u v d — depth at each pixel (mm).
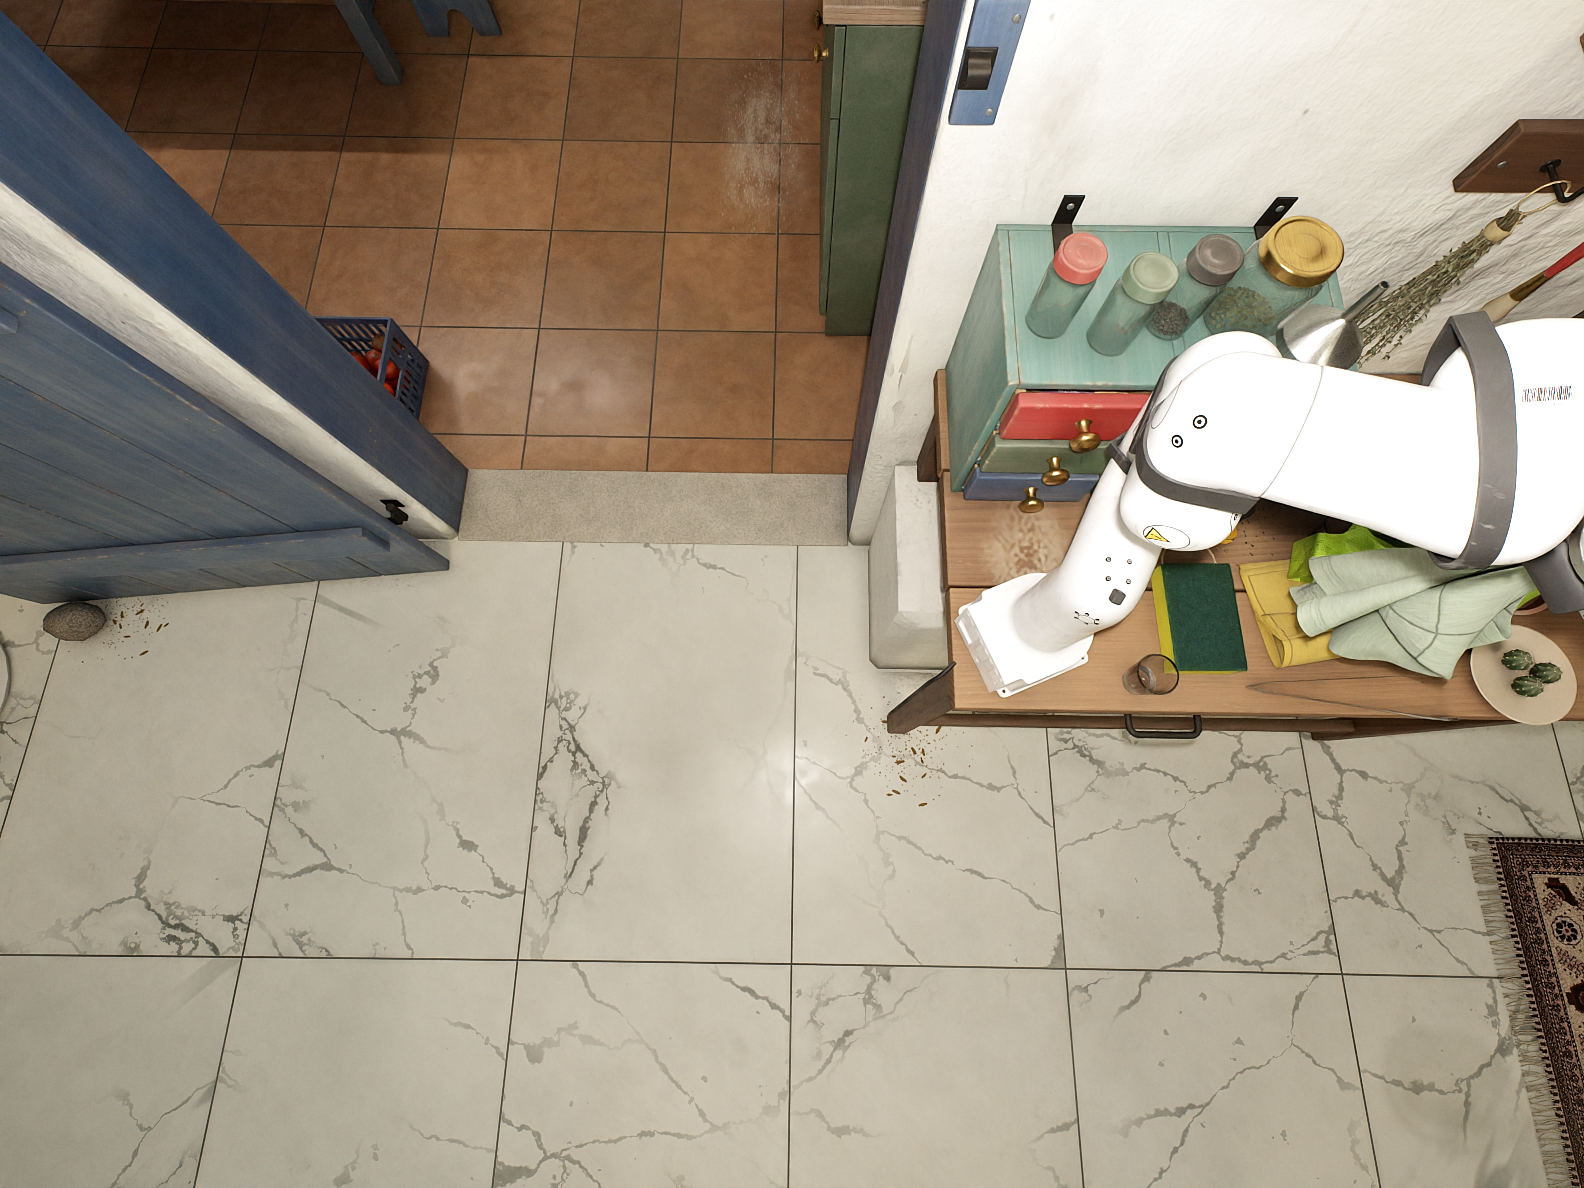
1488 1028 1529
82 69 2227
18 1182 1450
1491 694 911
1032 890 1599
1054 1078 1501
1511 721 1226
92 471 1172
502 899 1591
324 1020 1527
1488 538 366
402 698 1710
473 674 1726
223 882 1600
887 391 1125
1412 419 371
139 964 1556
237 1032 1521
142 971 1552
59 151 836
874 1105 1487
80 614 1698
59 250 849
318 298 2009
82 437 1075
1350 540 900
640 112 2191
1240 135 678
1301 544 926
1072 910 1588
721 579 1792
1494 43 595
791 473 1870
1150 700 915
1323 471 390
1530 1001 1538
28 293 808
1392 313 839
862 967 1556
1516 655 903
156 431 1077
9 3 2298
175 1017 1528
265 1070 1502
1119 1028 1526
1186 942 1572
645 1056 1510
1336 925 1582
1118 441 690
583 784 1658
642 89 2215
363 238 2064
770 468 1874
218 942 1567
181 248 999
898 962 1559
